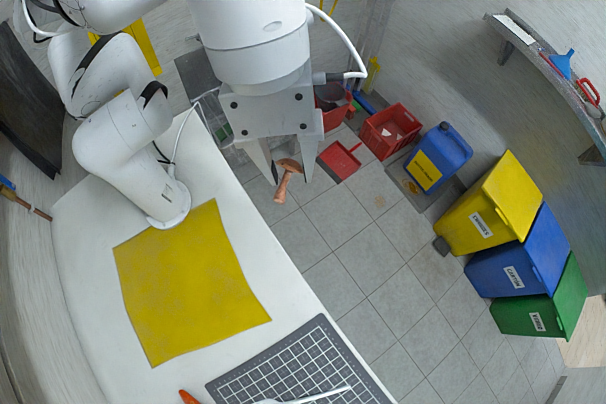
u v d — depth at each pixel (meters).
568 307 0.739
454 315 1.326
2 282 0.239
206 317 0.470
